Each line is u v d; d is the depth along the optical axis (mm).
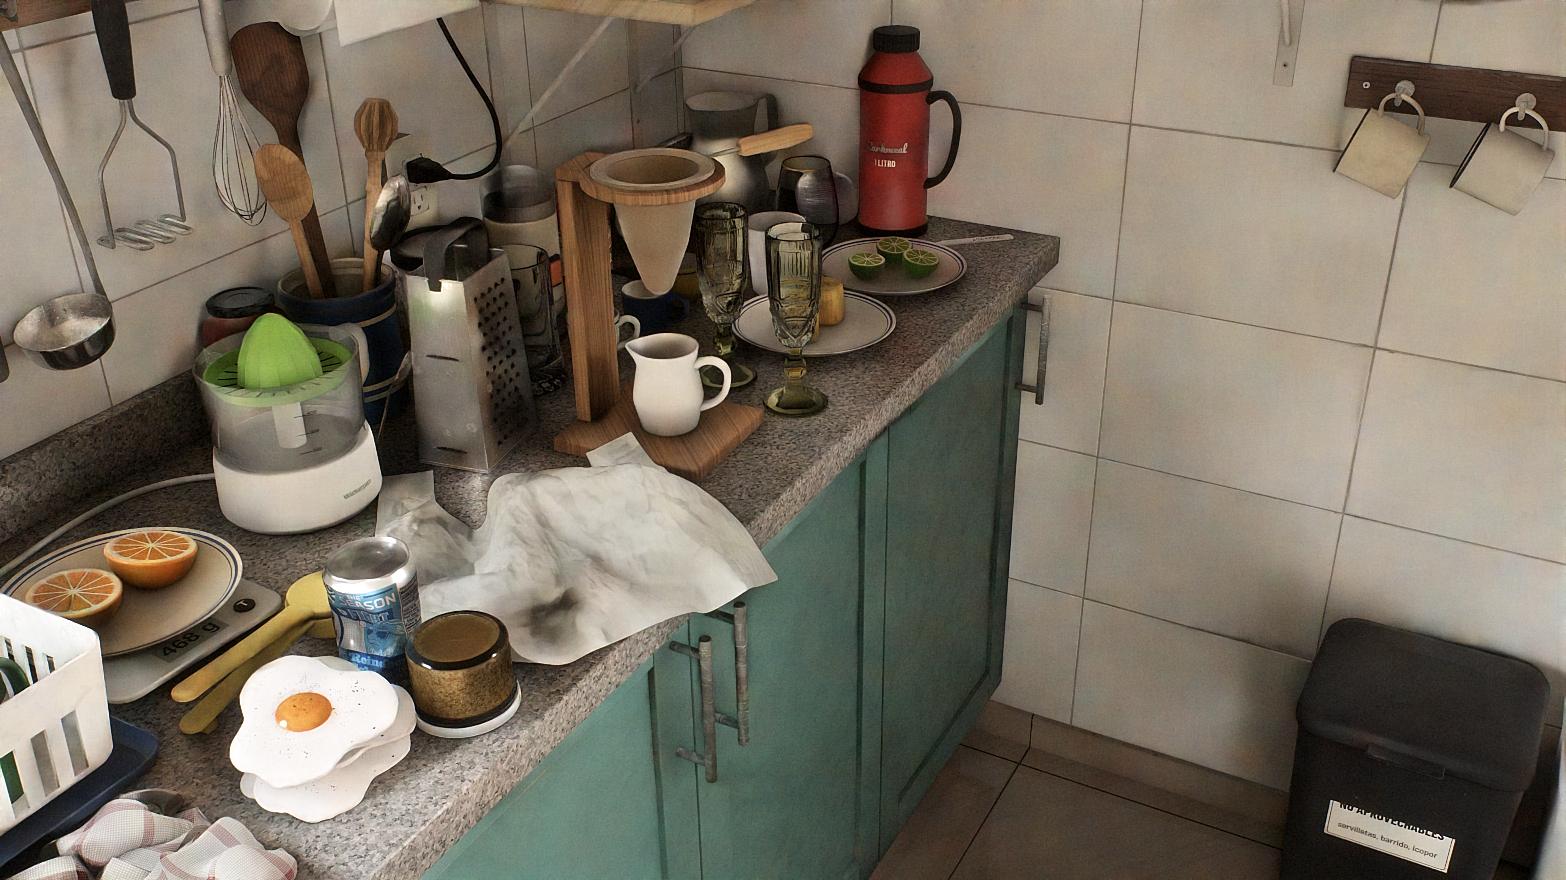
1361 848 1906
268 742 1051
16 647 1105
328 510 1371
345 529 1390
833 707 1817
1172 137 1934
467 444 1476
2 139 1309
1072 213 2046
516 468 1491
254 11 1522
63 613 1169
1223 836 2283
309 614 1201
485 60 1855
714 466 1483
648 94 2193
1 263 1334
